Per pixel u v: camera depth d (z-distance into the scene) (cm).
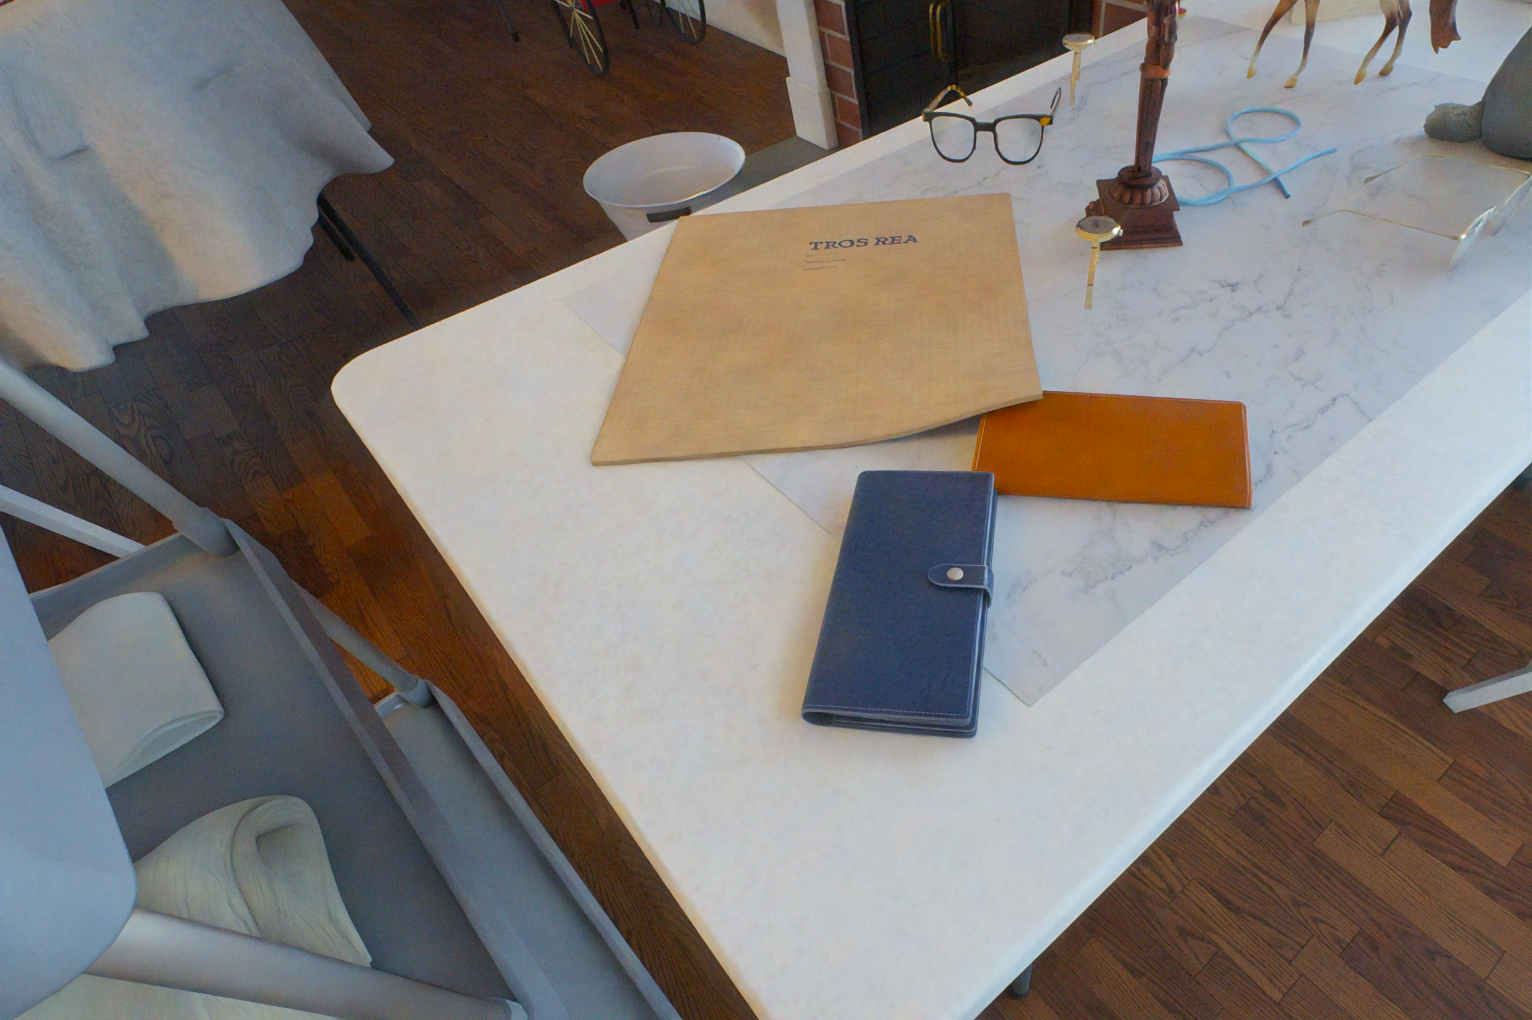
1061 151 78.5
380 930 59.3
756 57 306.8
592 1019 86.6
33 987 26.7
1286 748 119.9
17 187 117.2
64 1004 52.5
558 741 128.0
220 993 33.4
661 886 112.7
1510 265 61.9
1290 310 60.2
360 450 175.9
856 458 52.9
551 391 59.7
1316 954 102.3
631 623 45.7
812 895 35.7
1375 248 64.6
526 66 313.3
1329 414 52.9
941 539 45.4
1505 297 59.5
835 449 53.6
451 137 276.0
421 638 142.6
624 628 45.5
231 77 141.1
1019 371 54.6
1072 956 104.0
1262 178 72.8
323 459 174.7
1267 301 61.1
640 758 40.4
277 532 161.4
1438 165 72.0
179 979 31.5
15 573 39.0
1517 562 138.5
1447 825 111.4
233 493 169.3
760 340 61.1
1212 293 62.1
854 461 52.7
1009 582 45.8
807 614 45.3
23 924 25.8
